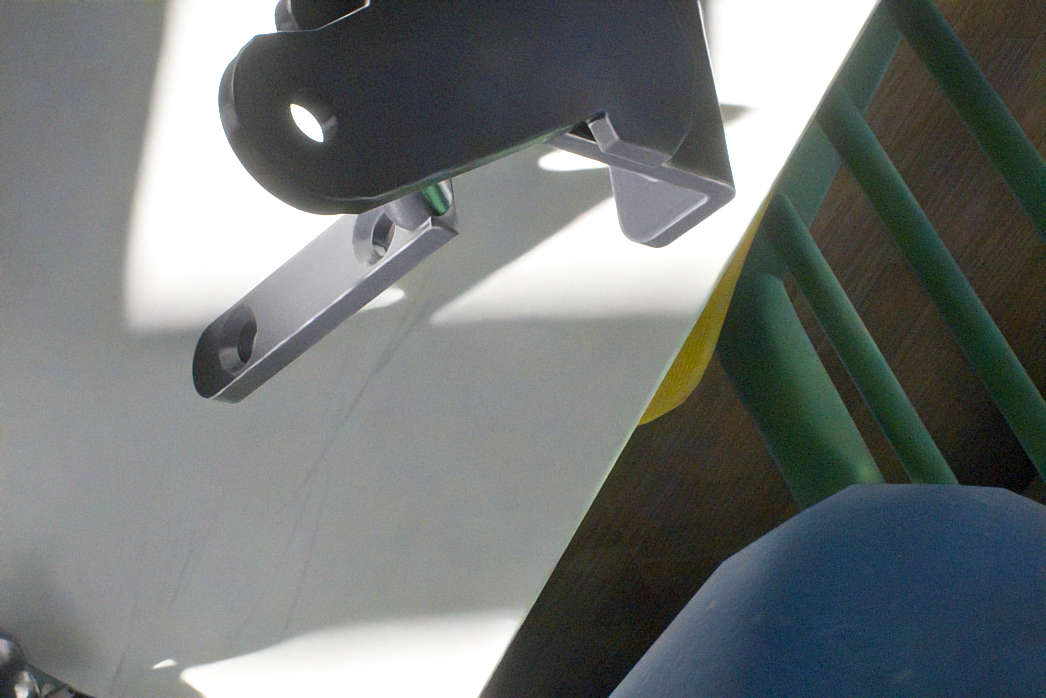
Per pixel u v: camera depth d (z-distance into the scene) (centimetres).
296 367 35.7
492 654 45.8
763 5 31.6
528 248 34.8
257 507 38.8
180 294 33.4
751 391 89.2
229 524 39.0
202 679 43.4
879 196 79.7
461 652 45.3
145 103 29.9
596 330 37.1
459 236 34.1
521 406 38.4
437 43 23.3
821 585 7.0
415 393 37.2
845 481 86.2
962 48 75.0
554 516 41.8
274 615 42.1
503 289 35.5
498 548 42.2
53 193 30.8
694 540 210.6
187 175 31.3
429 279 34.7
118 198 31.3
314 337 32.5
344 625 43.1
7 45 28.3
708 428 194.5
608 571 211.1
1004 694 6.6
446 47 23.3
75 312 33.1
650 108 25.1
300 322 32.2
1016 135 73.1
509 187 33.4
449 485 39.9
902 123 165.9
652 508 203.4
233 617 41.7
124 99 29.7
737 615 7.1
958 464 212.3
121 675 42.4
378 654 44.4
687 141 25.8
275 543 39.9
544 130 23.8
